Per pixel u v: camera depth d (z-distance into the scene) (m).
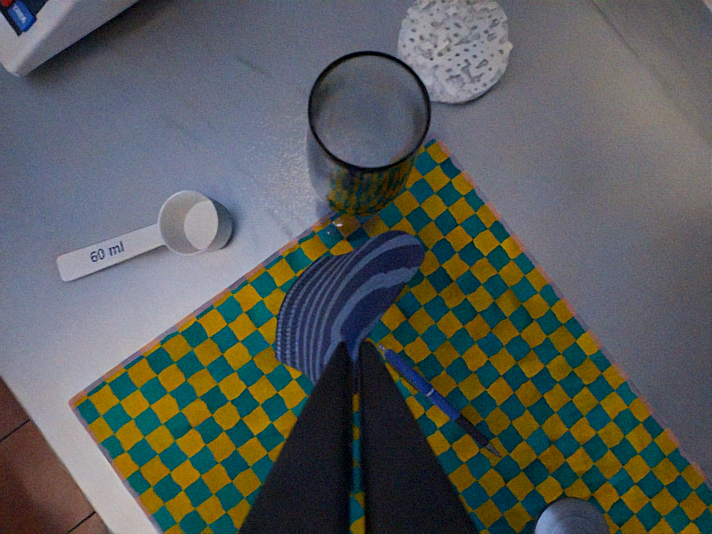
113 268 0.389
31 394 0.376
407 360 0.393
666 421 0.401
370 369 0.144
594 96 0.426
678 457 0.397
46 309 0.383
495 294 0.402
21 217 0.389
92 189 0.394
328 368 0.144
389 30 0.422
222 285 0.392
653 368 0.405
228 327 0.388
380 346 0.385
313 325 0.198
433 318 0.397
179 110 0.404
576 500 0.383
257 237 0.397
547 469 0.390
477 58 0.395
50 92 0.400
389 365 0.384
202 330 0.386
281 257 0.395
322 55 0.416
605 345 0.404
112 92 0.403
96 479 0.372
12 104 0.397
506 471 0.388
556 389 0.397
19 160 0.393
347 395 0.135
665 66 0.414
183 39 0.411
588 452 0.393
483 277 0.403
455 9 0.393
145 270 0.390
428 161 0.410
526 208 0.412
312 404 0.129
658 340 0.407
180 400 0.380
